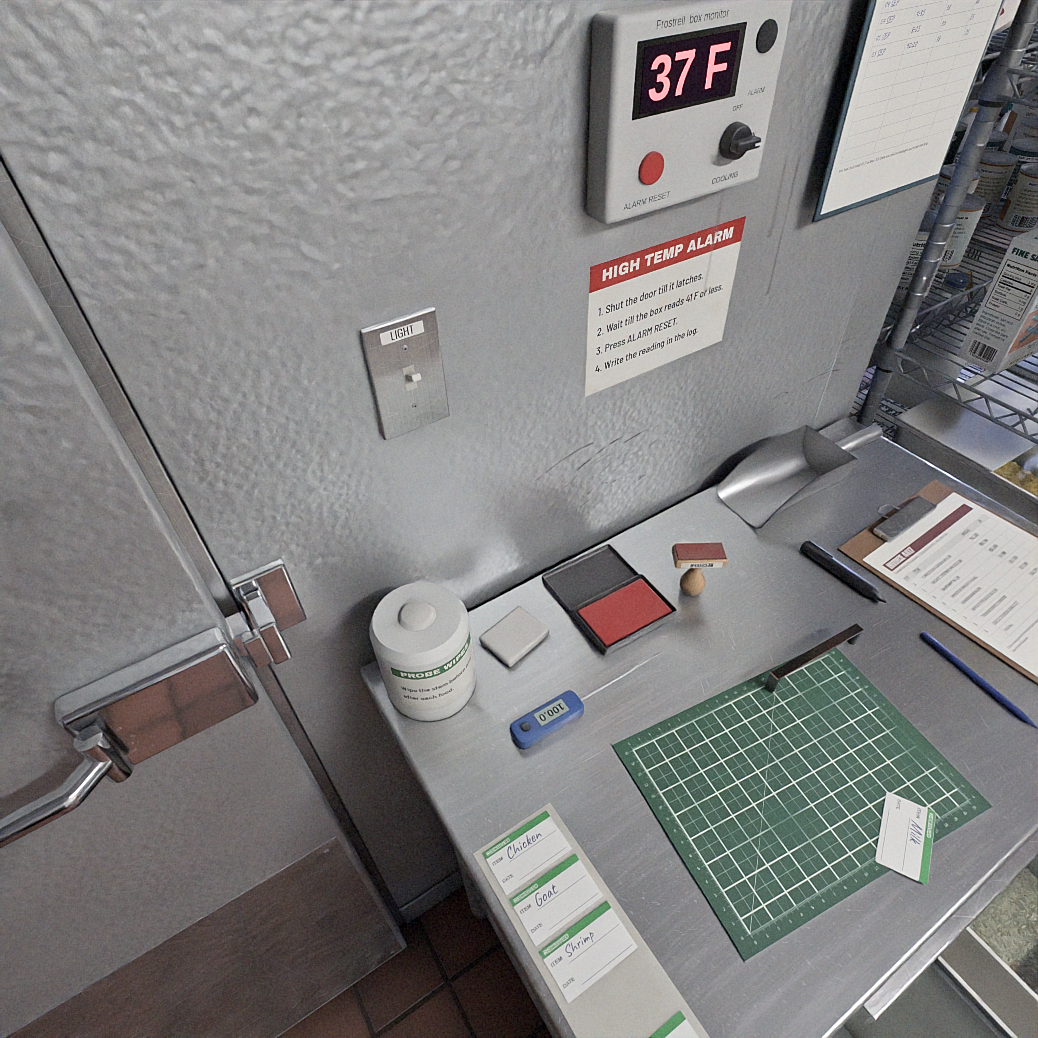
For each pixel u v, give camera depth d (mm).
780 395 990
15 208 393
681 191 616
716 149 610
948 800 666
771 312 858
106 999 860
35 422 421
